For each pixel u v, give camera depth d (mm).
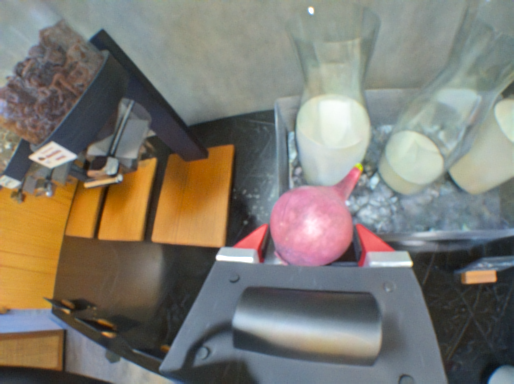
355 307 67
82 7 216
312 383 60
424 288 227
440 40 180
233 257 141
